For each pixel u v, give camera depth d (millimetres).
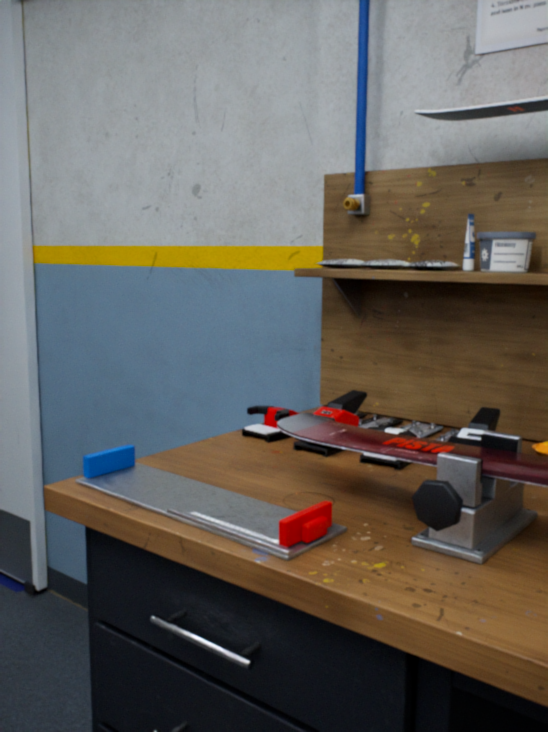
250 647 857
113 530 977
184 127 1934
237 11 1776
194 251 1965
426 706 754
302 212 1725
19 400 2523
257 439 1344
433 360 1447
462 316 1398
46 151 2330
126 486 1053
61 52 2223
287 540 833
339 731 807
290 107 1711
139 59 2012
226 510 959
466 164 1357
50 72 2269
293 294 1771
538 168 1275
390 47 1445
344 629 785
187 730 975
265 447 1289
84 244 2263
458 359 1413
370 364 1541
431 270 1329
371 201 1493
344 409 1296
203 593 922
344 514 964
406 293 1468
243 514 945
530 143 1296
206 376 1993
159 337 2095
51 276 2393
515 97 1303
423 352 1459
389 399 1522
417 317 1458
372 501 1015
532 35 1268
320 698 819
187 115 1922
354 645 779
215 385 1975
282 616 841
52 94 2275
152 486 1054
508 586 759
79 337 2336
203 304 1968
